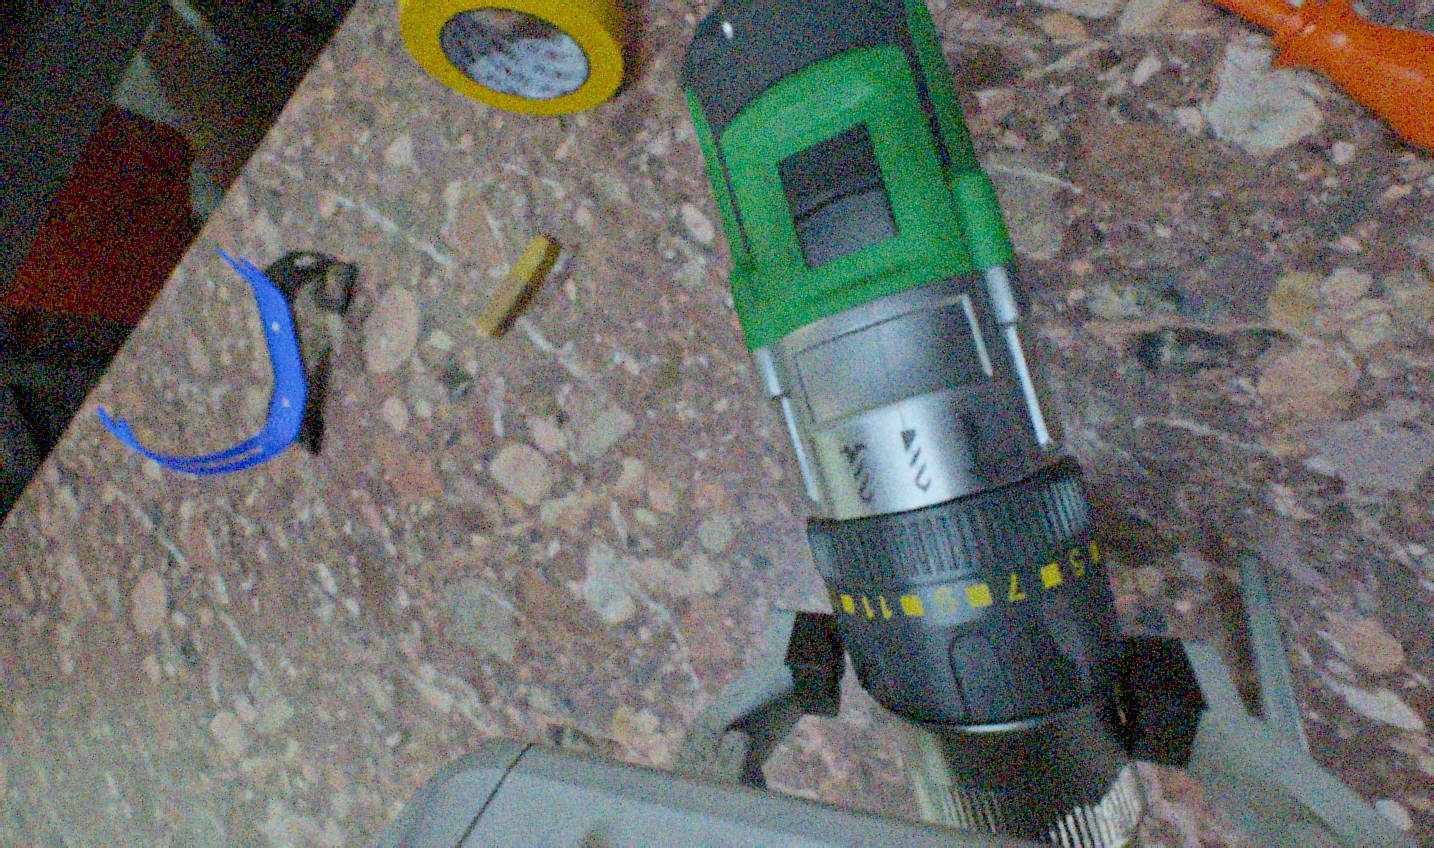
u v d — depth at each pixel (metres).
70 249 1.390
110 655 0.608
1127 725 0.109
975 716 0.099
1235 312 0.261
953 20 0.301
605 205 0.379
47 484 0.647
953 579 0.098
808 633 0.129
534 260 0.381
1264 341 0.258
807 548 0.335
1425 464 0.240
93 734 0.623
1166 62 0.269
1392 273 0.242
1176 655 0.105
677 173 0.360
